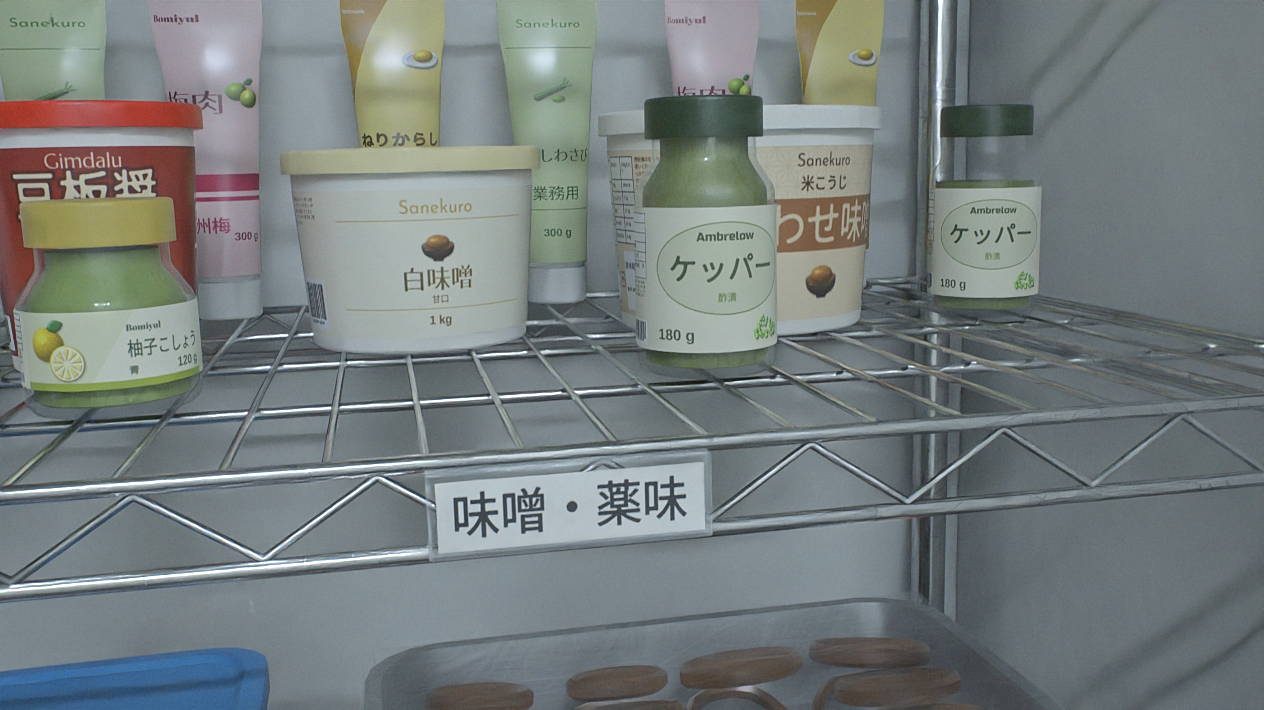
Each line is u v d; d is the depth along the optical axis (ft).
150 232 1.378
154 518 2.557
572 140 2.359
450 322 1.799
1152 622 2.245
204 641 2.622
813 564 2.917
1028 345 2.408
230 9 2.220
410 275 1.765
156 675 1.613
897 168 2.802
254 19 2.234
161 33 2.197
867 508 1.284
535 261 2.375
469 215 1.778
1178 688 2.181
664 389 1.579
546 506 1.178
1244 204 1.944
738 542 2.864
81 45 2.167
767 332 1.544
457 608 2.737
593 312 2.697
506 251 1.845
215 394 2.544
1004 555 2.779
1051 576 2.584
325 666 2.690
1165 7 2.108
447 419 2.662
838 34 2.478
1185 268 2.095
